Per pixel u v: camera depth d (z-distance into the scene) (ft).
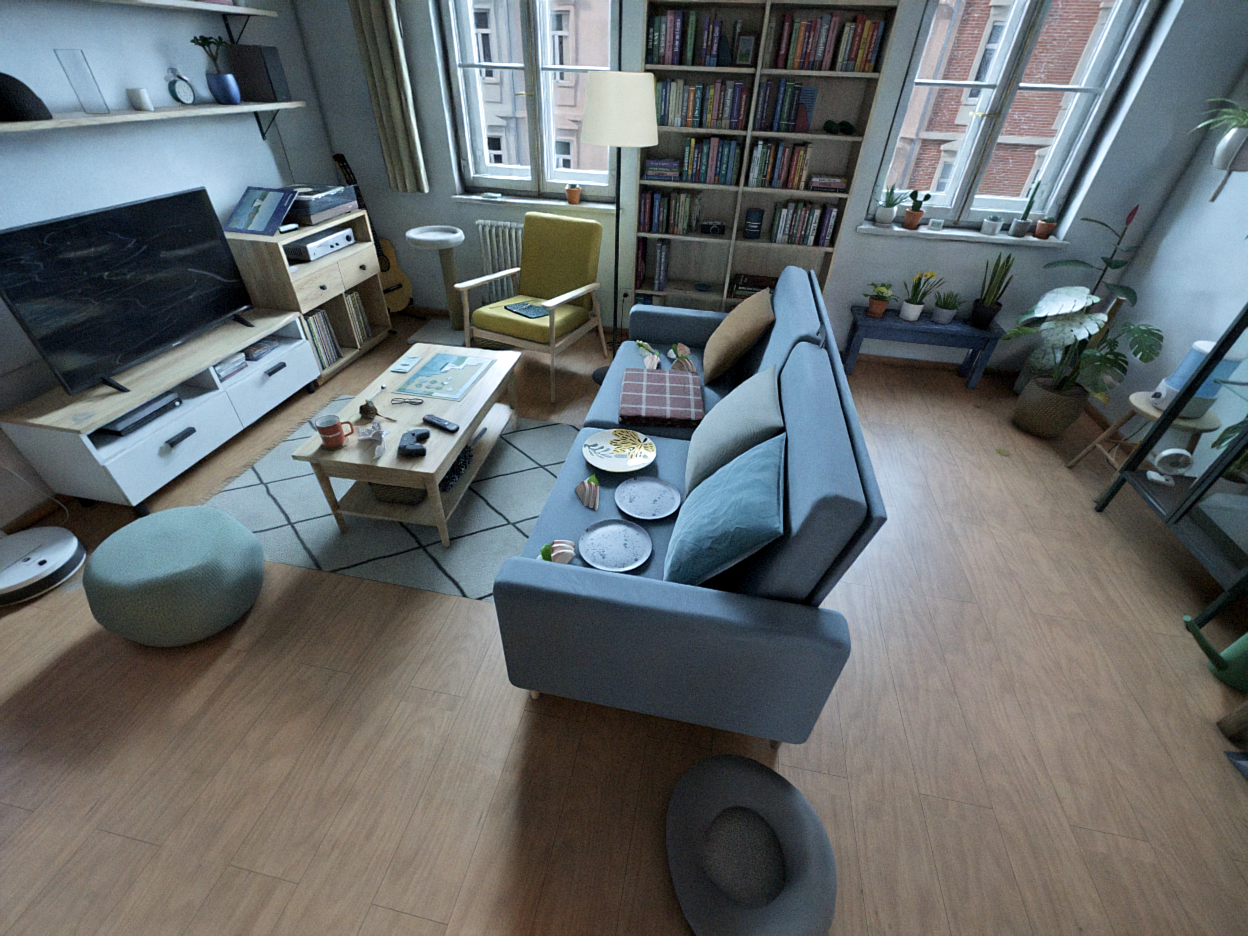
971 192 10.119
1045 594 6.776
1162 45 8.249
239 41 9.171
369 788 4.757
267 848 4.377
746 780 4.533
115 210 6.866
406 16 9.897
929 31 8.938
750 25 8.966
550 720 5.295
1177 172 9.108
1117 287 9.330
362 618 6.184
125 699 5.337
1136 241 9.794
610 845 4.465
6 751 4.914
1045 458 9.200
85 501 7.474
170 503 7.641
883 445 9.371
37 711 5.215
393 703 5.386
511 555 7.014
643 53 8.734
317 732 5.134
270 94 9.167
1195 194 8.785
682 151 10.249
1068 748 5.226
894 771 5.006
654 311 8.972
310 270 9.525
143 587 5.225
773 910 3.882
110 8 7.289
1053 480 8.703
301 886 4.185
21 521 7.092
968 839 4.578
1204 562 6.249
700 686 4.443
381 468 6.218
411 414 7.112
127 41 7.541
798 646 3.914
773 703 4.385
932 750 5.171
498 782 4.828
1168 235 9.207
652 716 5.358
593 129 8.063
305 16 10.206
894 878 4.341
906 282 10.953
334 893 4.156
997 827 4.658
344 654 5.808
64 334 6.517
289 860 4.317
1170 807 4.828
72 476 6.945
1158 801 4.865
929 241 10.435
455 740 5.113
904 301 10.661
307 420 9.461
